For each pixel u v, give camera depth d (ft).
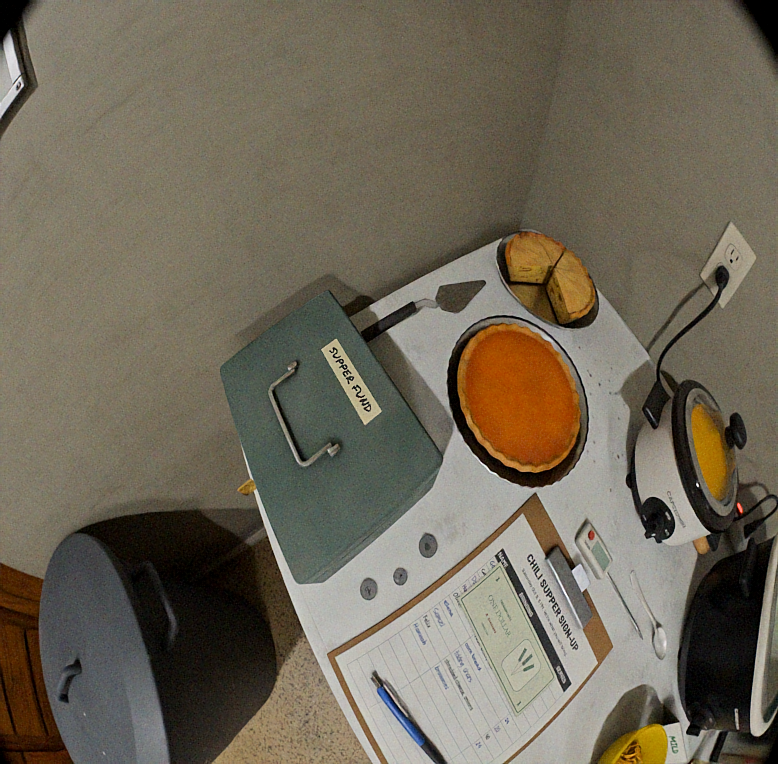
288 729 2.323
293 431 0.952
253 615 2.692
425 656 0.874
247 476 2.266
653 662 0.697
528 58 1.008
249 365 1.073
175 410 1.365
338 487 0.871
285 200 1.051
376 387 1.012
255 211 1.004
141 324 0.949
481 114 1.205
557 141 1.431
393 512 0.889
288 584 1.005
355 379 1.026
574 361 1.384
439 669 0.850
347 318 1.148
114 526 1.511
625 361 1.380
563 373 1.239
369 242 1.469
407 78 0.916
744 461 0.788
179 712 0.942
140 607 1.066
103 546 1.140
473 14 0.756
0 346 0.385
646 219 1.112
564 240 1.791
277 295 1.354
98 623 0.863
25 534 0.797
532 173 1.740
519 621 0.895
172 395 1.293
